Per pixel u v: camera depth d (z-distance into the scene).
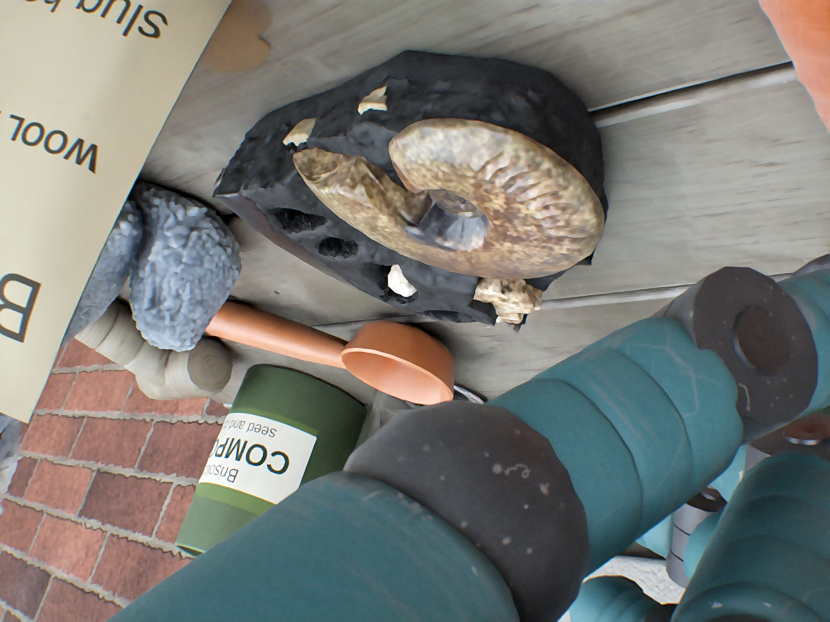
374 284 0.355
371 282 0.354
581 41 0.260
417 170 0.272
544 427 0.076
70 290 0.244
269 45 0.312
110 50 0.259
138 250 0.432
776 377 0.087
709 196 0.305
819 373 0.093
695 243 0.333
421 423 0.074
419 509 0.066
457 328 0.476
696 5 0.232
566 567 0.070
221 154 0.393
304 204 0.319
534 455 0.072
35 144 0.248
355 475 0.071
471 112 0.262
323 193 0.298
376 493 0.067
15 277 0.240
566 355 0.461
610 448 0.076
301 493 0.070
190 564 0.065
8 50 0.257
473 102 0.265
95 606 1.002
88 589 1.034
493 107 0.264
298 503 0.068
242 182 0.328
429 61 0.284
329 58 0.308
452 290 0.337
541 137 0.263
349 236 0.331
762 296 0.090
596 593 0.155
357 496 0.067
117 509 1.079
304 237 0.338
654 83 0.265
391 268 0.353
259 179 0.317
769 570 0.078
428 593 0.061
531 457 0.072
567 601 0.072
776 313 0.090
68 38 0.258
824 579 0.078
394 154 0.275
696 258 0.342
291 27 0.299
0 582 1.230
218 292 0.439
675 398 0.081
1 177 0.246
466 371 0.526
